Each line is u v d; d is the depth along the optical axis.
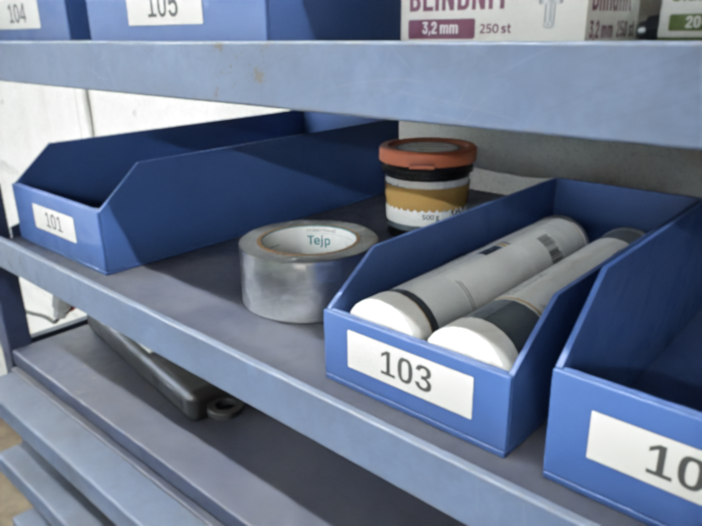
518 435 0.331
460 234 0.481
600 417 0.282
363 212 0.764
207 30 0.393
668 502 0.271
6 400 0.660
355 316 0.378
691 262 0.426
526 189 0.545
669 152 0.749
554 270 0.418
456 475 0.305
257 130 0.894
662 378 0.389
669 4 0.478
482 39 0.351
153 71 0.387
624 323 0.347
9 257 0.639
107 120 1.602
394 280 0.431
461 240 0.484
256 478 0.506
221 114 1.291
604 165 0.803
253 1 0.360
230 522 0.475
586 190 0.567
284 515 0.467
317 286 0.469
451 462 0.306
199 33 0.399
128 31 0.451
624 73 0.208
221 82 0.346
